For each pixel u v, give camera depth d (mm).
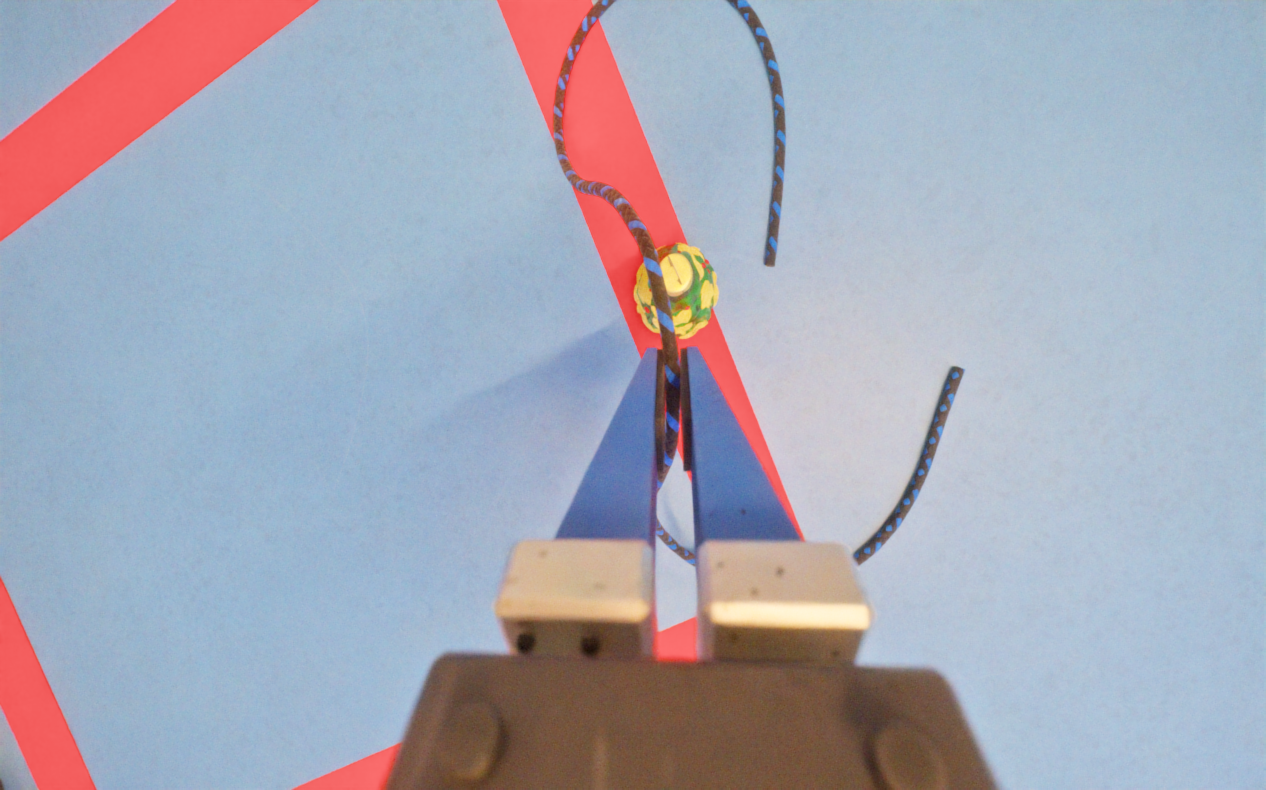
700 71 204
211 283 239
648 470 86
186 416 247
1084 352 195
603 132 210
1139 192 188
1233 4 180
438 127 219
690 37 203
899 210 199
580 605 60
